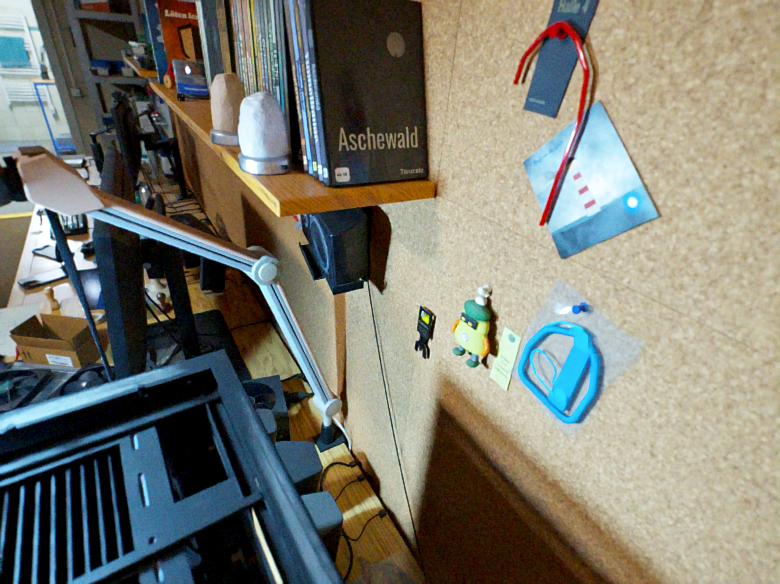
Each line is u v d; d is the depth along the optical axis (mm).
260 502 315
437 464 657
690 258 288
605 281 346
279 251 1168
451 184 485
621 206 319
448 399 589
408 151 494
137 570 271
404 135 486
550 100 351
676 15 265
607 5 298
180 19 1145
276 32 483
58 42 3358
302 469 732
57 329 1170
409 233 583
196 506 310
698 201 277
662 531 350
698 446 310
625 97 302
